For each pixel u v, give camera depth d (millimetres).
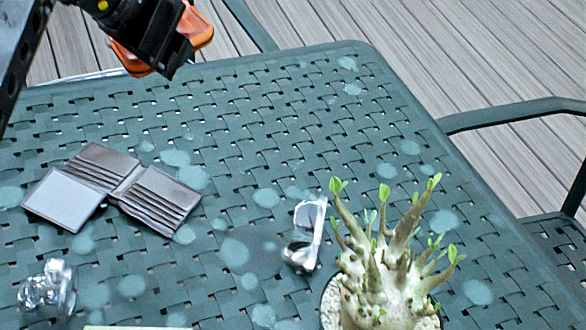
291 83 1406
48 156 1174
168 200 1119
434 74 2957
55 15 2911
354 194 1199
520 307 1070
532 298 1086
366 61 1493
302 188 1194
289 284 1044
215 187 1171
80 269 1020
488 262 1127
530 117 1545
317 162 1245
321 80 1424
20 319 953
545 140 2723
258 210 1143
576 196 1702
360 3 3304
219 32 2983
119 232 1076
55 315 963
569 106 1569
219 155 1227
